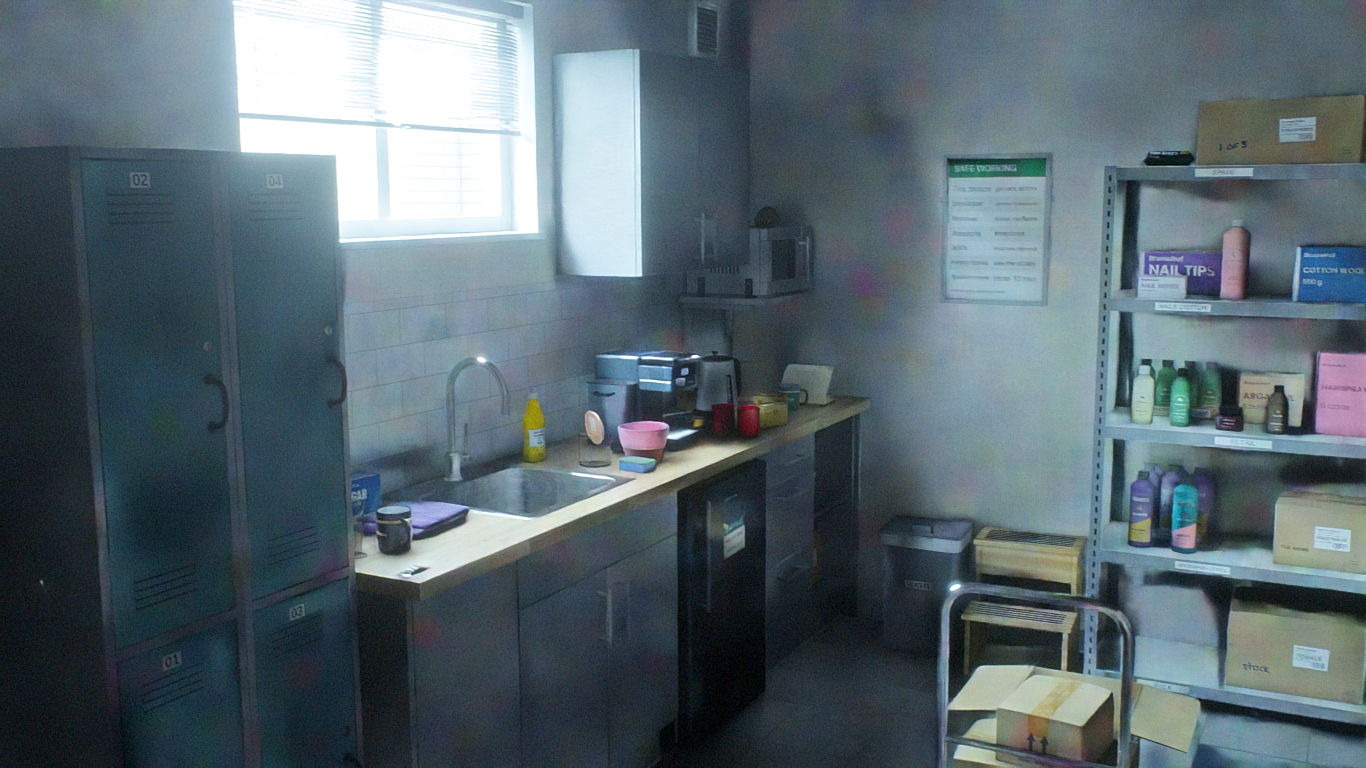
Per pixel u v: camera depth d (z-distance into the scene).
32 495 2.235
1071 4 4.527
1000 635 4.942
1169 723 3.147
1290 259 4.300
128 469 2.212
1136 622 4.700
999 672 3.485
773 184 5.162
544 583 3.169
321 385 2.610
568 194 4.101
